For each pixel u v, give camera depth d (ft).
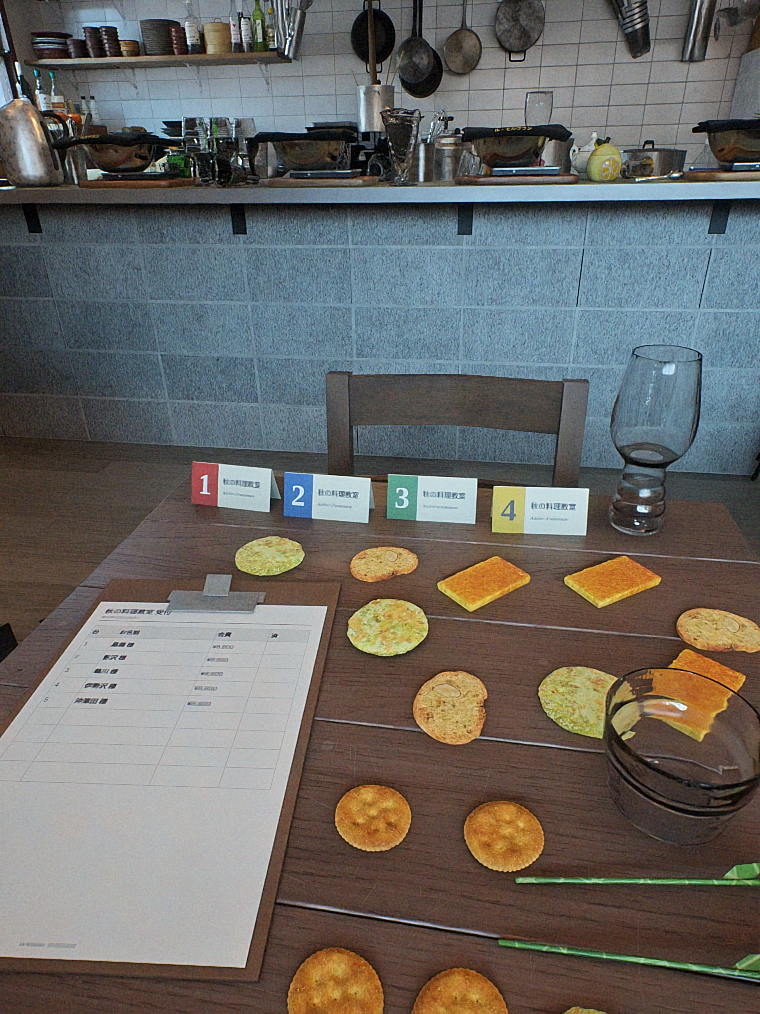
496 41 12.218
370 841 1.276
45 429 9.423
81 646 1.806
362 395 3.174
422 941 1.131
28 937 1.138
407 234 7.405
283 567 2.129
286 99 13.211
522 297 7.521
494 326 7.722
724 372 7.550
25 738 1.524
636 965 1.095
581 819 1.330
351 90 12.955
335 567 2.155
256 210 7.550
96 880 1.223
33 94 13.119
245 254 7.802
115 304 8.363
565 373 7.847
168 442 9.193
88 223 7.938
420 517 2.418
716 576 2.076
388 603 1.920
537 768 1.441
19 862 1.257
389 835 1.285
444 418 3.217
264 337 8.245
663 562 2.151
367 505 2.401
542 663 1.735
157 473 8.391
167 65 13.051
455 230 7.304
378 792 1.371
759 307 7.177
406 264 7.557
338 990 1.056
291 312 8.039
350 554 2.223
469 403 3.157
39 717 1.580
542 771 1.434
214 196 6.517
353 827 1.301
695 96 12.127
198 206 7.634
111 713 1.586
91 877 1.228
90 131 13.222
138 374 8.772
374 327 7.960
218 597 1.983
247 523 2.423
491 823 1.312
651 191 5.893
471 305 7.656
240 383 8.593
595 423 8.073
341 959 1.091
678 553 2.197
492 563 2.117
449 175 11.872
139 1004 1.057
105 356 8.727
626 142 12.621
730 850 1.269
